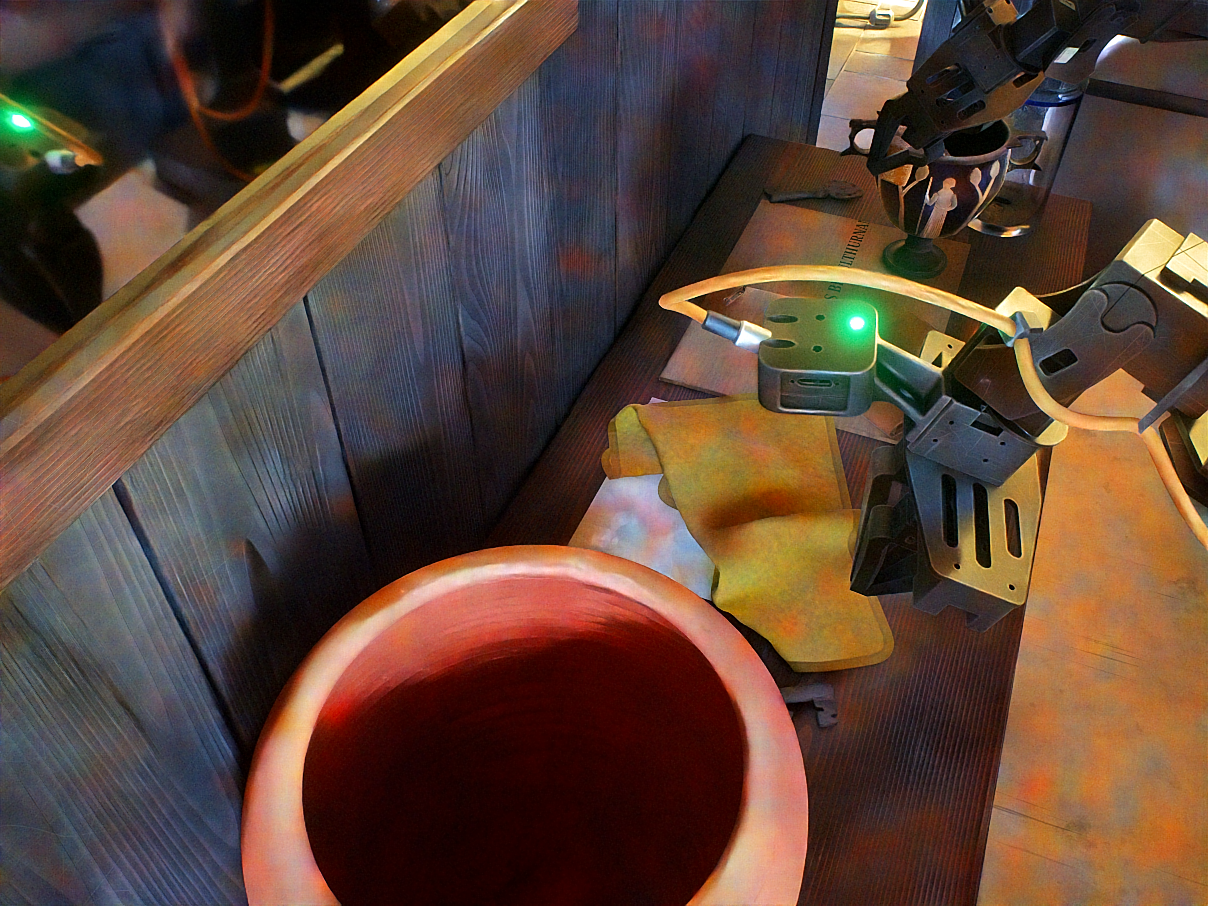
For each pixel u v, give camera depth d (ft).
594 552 1.552
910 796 2.031
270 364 1.520
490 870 1.859
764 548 2.369
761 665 1.426
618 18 2.413
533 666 1.812
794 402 1.422
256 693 1.740
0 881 1.297
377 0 1.441
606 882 1.852
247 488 1.553
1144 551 3.159
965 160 2.809
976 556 1.462
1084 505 3.289
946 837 1.973
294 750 1.321
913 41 10.999
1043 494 2.594
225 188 1.261
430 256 1.882
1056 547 3.170
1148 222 1.282
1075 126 6.154
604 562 1.530
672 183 3.179
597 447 2.702
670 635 1.638
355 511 1.884
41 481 1.068
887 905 1.885
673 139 3.062
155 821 1.573
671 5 2.714
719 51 3.259
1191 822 2.562
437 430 2.113
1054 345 1.274
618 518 2.527
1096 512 3.269
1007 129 2.918
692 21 2.919
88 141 1.053
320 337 1.628
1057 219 3.441
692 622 1.454
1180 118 5.877
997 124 2.968
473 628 1.714
